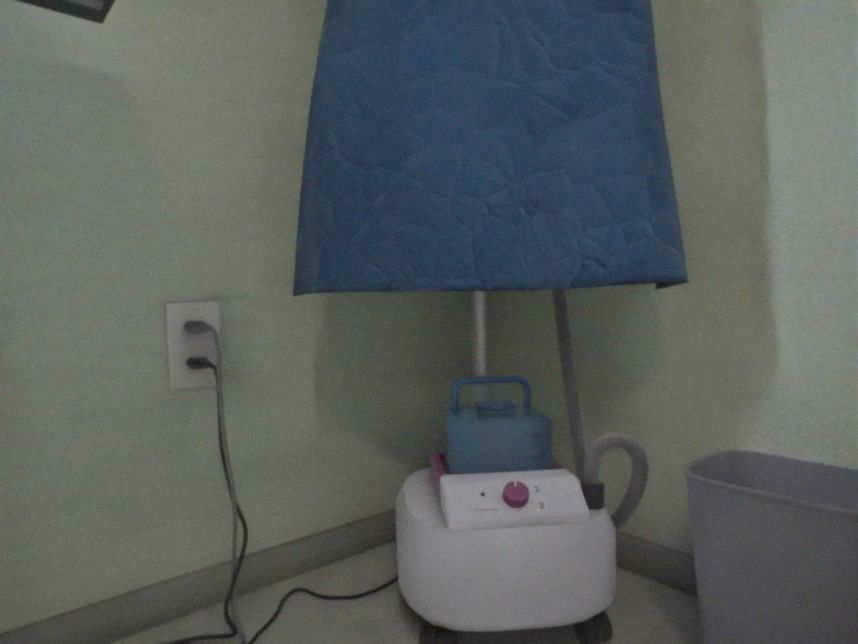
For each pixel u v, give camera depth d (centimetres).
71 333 83.8
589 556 78.4
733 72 88.6
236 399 100.0
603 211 83.5
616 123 82.5
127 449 89.1
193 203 94.4
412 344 124.8
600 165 83.1
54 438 82.9
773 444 87.0
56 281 82.5
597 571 79.0
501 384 129.5
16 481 80.2
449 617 77.3
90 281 85.2
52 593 83.3
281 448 105.7
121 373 88.2
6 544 79.7
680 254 83.9
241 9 98.7
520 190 83.1
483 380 95.5
